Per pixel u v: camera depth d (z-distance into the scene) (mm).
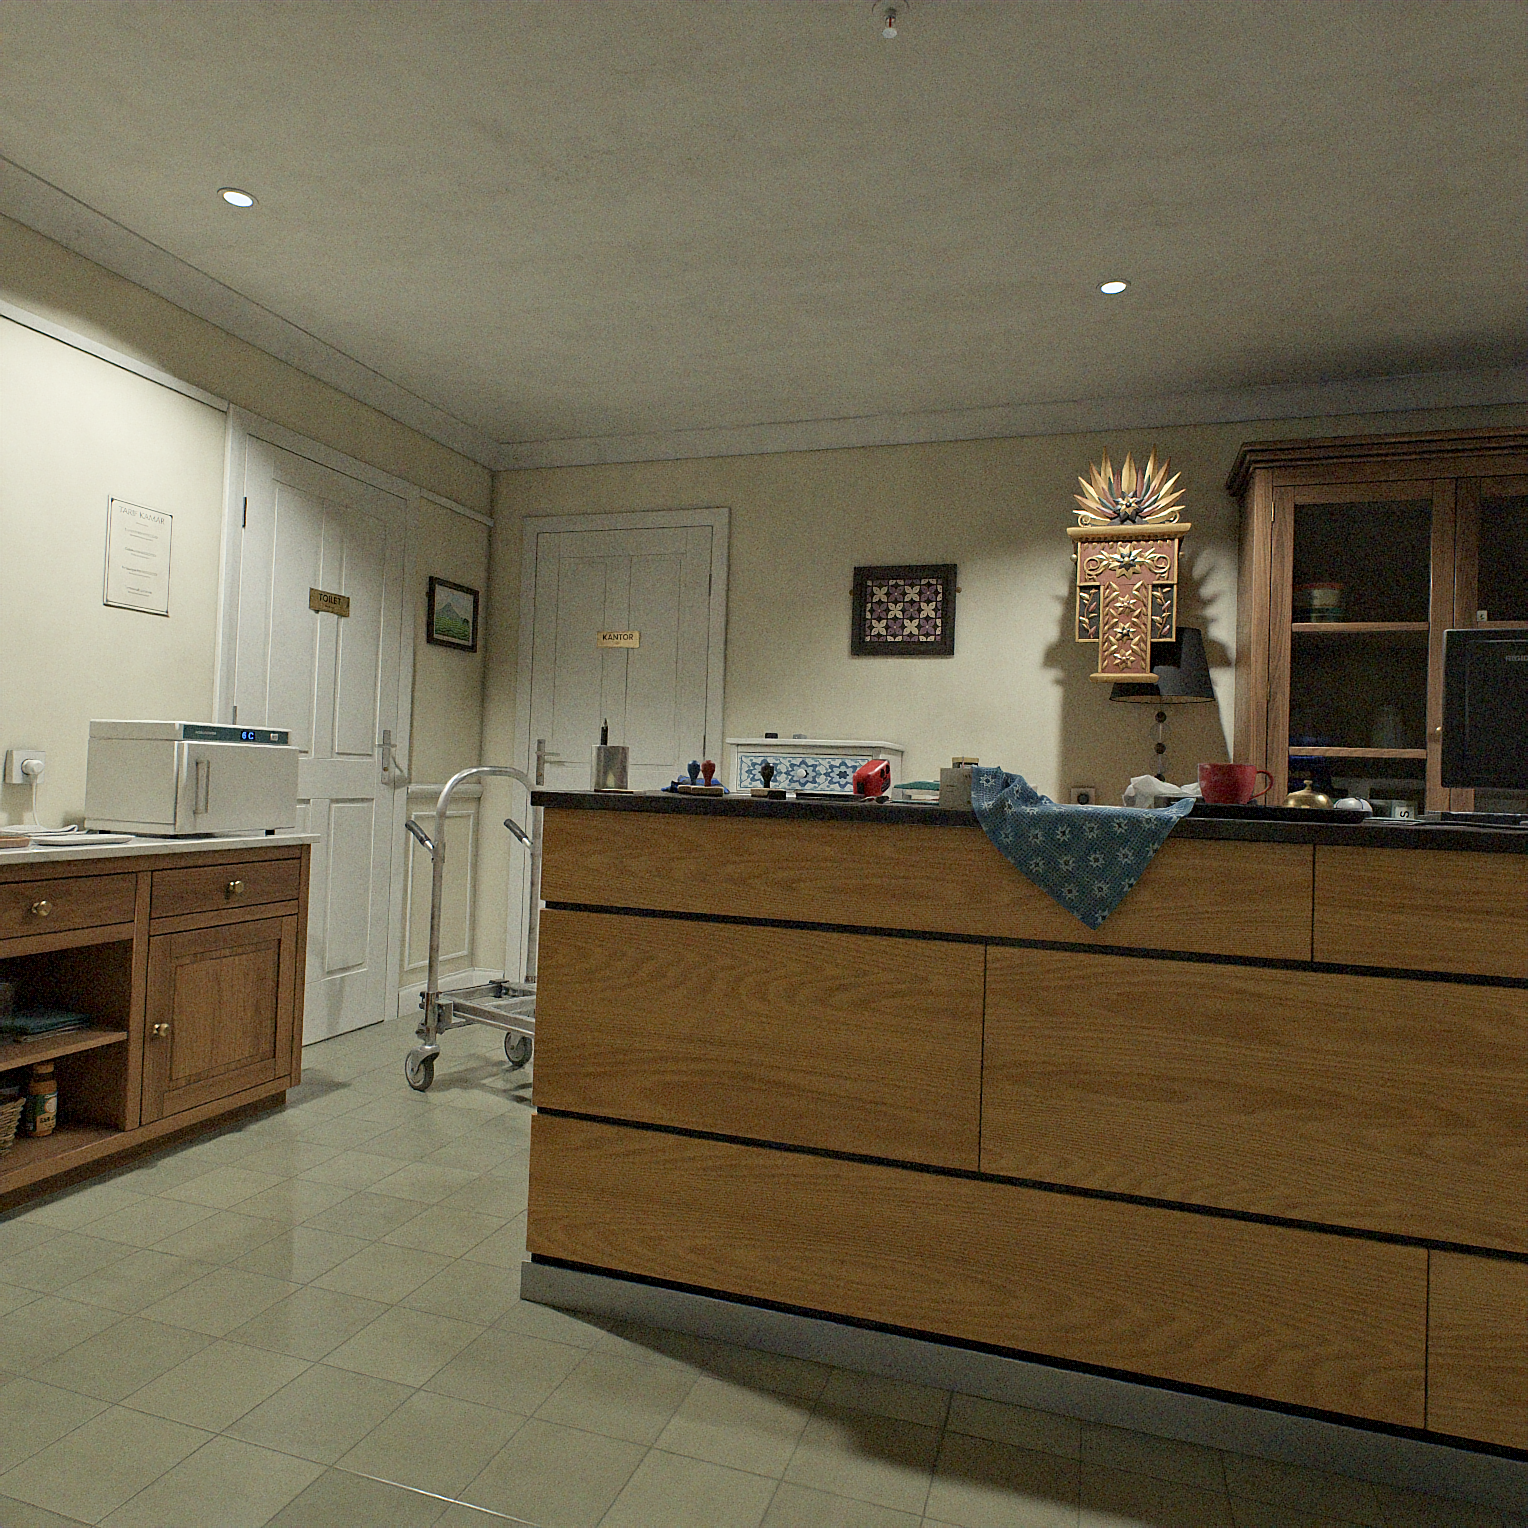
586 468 4479
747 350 3442
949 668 3970
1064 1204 1656
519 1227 2244
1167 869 1625
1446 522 3113
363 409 3809
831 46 2002
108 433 2842
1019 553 3903
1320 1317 1539
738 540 4252
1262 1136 1571
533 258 2874
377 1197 2373
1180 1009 1612
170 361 3023
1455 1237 1490
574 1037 1932
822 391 3782
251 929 2800
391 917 4016
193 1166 2515
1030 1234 1670
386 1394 1632
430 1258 2088
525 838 3492
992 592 3929
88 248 2757
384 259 2909
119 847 2393
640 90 2151
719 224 2662
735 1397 1657
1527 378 3377
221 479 3208
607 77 2114
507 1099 3109
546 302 3141
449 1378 1681
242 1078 2784
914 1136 1732
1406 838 1504
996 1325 1682
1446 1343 1489
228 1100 2741
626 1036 1900
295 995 2961
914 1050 1737
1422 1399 1496
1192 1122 1602
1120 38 1953
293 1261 2056
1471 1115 1489
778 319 3202
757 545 4226
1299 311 3027
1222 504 3690
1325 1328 1537
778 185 2478
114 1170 2474
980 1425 1607
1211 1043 1597
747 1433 1567
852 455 4115
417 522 4096
